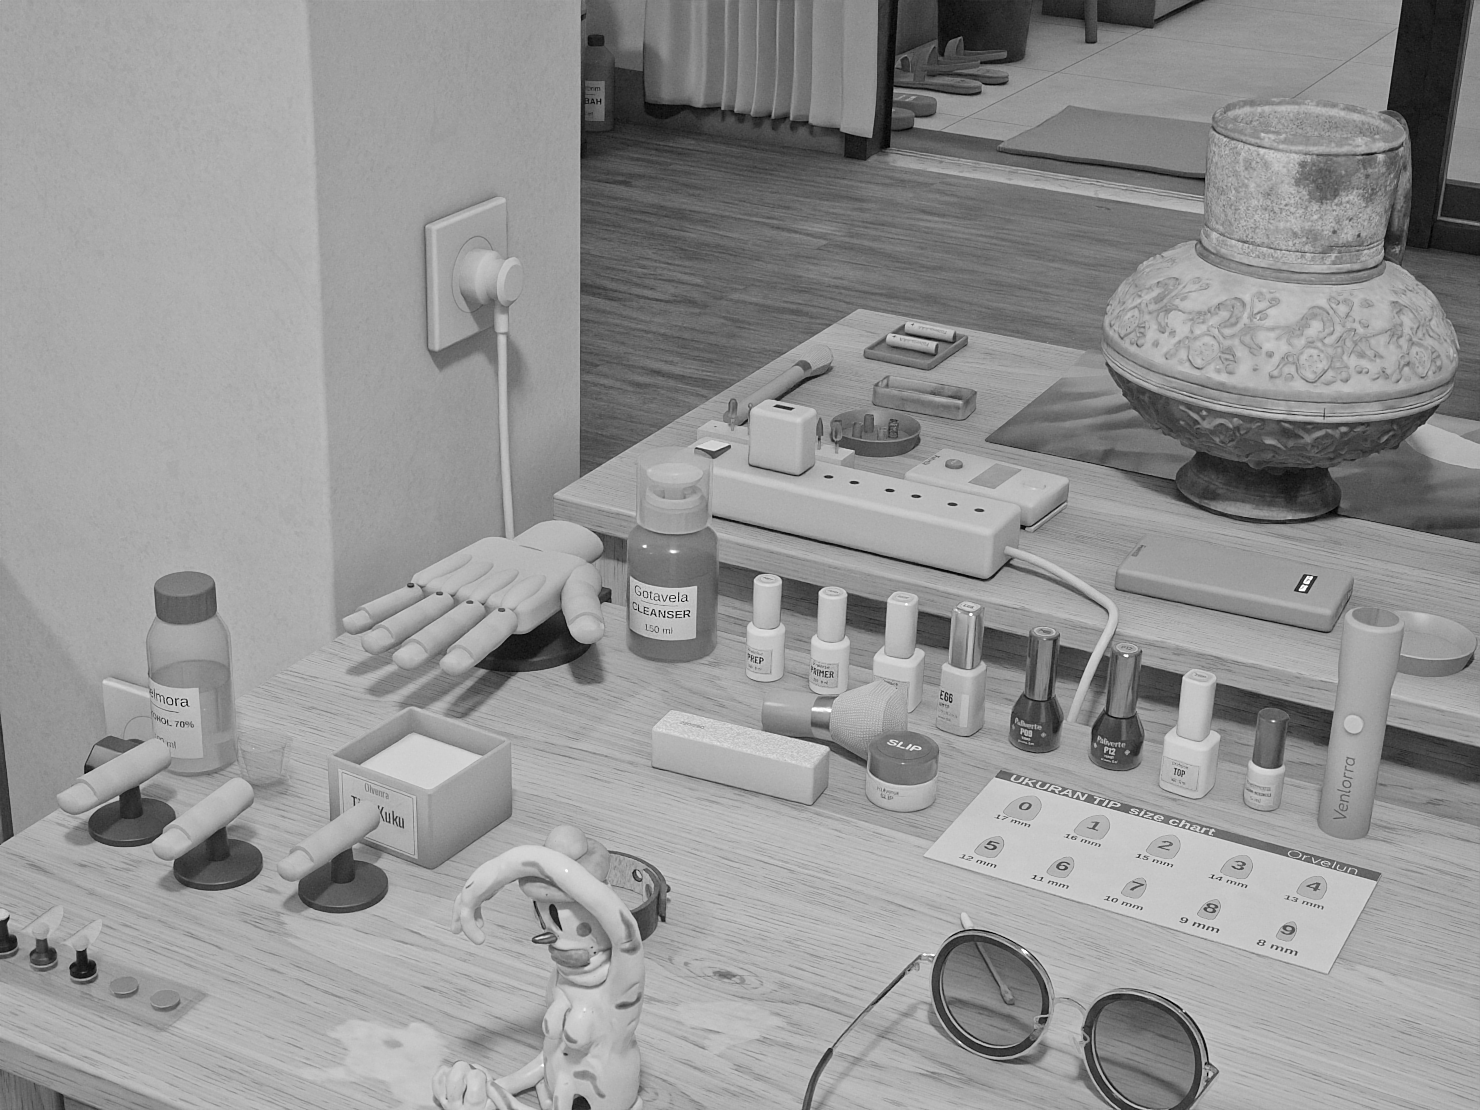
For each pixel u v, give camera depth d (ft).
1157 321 5.134
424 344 4.947
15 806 5.559
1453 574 5.098
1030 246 12.578
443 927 3.713
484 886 3.117
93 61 4.644
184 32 4.511
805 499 5.112
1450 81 12.389
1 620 5.352
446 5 4.754
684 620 4.551
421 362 4.952
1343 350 4.978
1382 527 5.327
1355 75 16.806
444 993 3.549
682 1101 3.325
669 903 3.797
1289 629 4.817
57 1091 3.410
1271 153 4.987
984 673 4.332
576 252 5.423
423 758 3.975
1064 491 5.341
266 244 4.598
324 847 3.696
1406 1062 3.462
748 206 13.136
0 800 5.739
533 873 3.094
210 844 3.818
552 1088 3.251
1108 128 15.016
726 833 4.004
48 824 3.964
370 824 3.785
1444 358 5.119
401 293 4.832
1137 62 16.988
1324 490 5.371
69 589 5.209
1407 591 5.008
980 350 6.380
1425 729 4.555
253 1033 3.442
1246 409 5.012
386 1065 3.381
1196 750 4.120
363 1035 3.442
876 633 5.178
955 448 5.700
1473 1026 3.551
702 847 3.960
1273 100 5.298
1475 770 4.627
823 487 5.114
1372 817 4.121
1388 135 5.011
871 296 11.684
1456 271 12.391
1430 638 4.767
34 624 5.304
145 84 4.602
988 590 4.948
